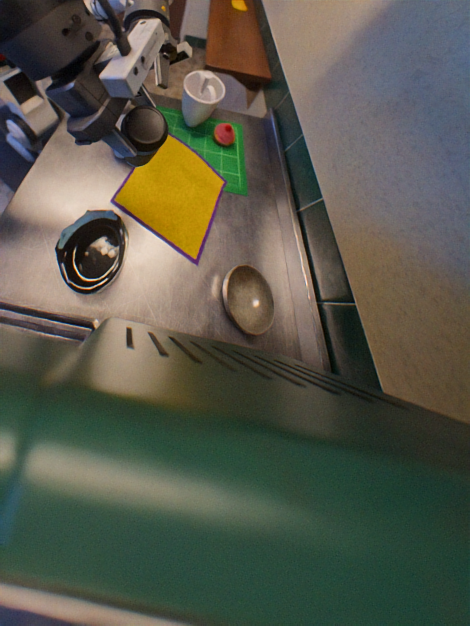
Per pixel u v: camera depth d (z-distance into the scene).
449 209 0.257
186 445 0.069
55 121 0.940
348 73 0.452
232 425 0.077
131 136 0.274
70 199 0.501
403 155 0.318
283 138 0.636
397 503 0.067
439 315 0.246
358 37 0.447
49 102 0.921
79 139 0.231
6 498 0.058
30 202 0.485
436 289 0.253
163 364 0.130
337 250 0.386
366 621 0.054
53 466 0.062
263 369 0.183
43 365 0.089
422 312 0.261
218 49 0.870
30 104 0.857
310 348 0.375
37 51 0.183
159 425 0.072
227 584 0.055
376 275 0.318
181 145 0.635
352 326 0.333
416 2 0.347
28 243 0.437
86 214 0.414
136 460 0.065
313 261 0.433
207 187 0.561
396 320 0.284
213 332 0.393
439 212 0.265
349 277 0.357
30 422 0.068
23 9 0.168
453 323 0.234
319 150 0.486
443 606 0.057
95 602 0.051
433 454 0.087
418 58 0.326
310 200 0.477
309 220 0.467
